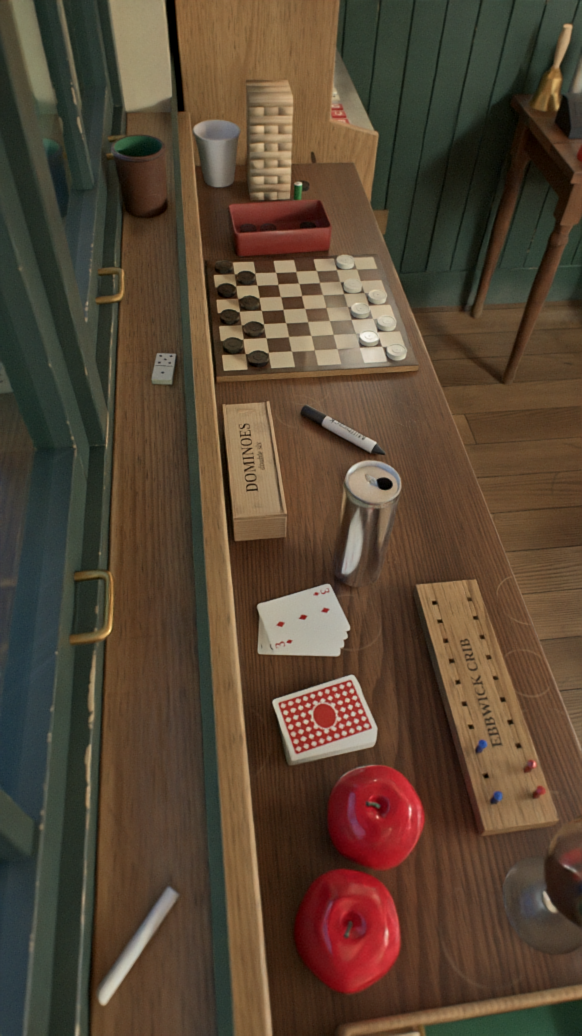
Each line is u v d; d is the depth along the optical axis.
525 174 2.288
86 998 0.436
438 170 2.239
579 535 1.991
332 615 0.759
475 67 2.010
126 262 0.956
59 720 0.490
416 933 0.578
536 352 2.504
